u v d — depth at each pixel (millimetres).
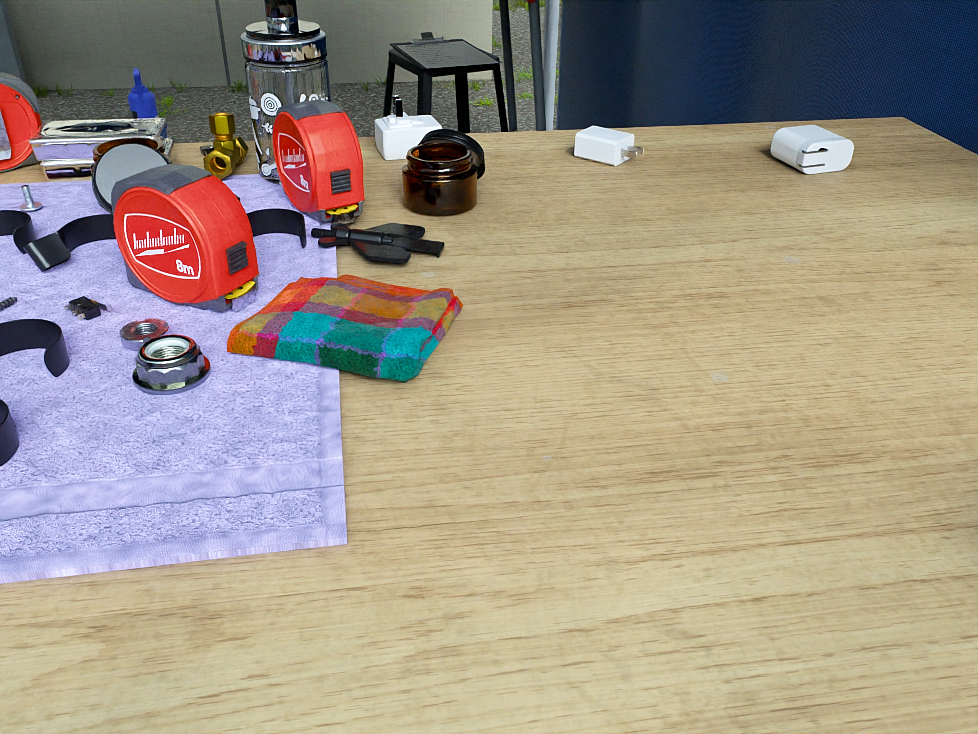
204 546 366
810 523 389
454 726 299
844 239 658
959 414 463
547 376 490
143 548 364
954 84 1031
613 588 354
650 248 640
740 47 1610
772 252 636
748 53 1589
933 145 855
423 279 592
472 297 570
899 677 319
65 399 457
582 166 792
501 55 4731
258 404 455
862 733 299
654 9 1924
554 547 374
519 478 413
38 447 422
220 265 518
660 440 440
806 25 1306
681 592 353
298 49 672
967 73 1012
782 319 550
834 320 549
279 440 429
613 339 526
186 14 3929
